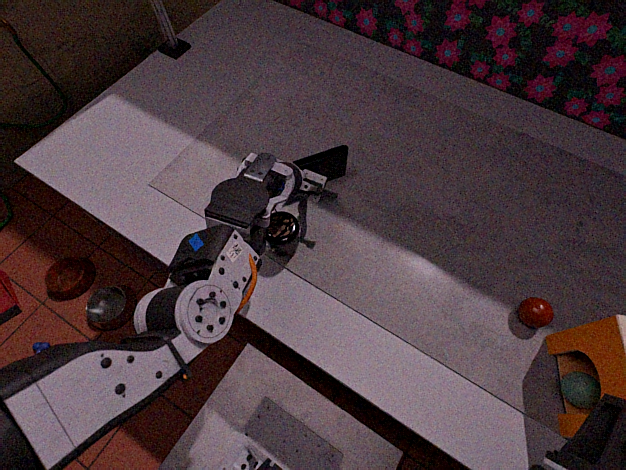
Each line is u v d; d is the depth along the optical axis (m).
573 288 0.607
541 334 0.571
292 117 0.783
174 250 0.638
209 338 0.307
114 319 1.311
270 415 0.789
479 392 0.534
